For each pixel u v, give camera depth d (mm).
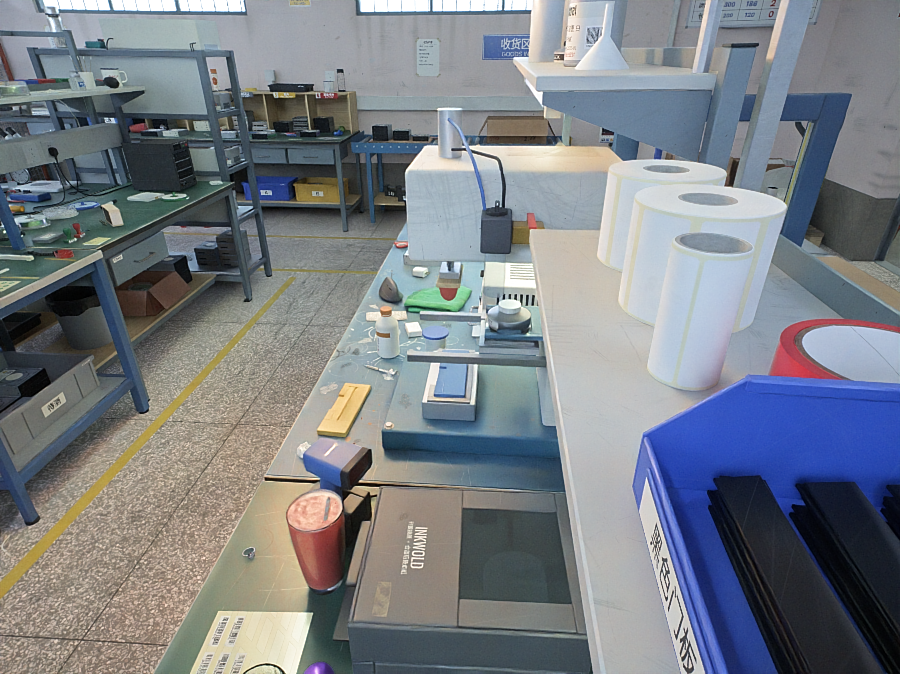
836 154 4532
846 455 269
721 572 246
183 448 2306
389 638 612
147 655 1528
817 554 249
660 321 380
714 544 259
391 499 773
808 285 539
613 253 587
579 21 1014
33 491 2094
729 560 251
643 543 264
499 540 829
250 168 3676
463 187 896
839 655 188
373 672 644
